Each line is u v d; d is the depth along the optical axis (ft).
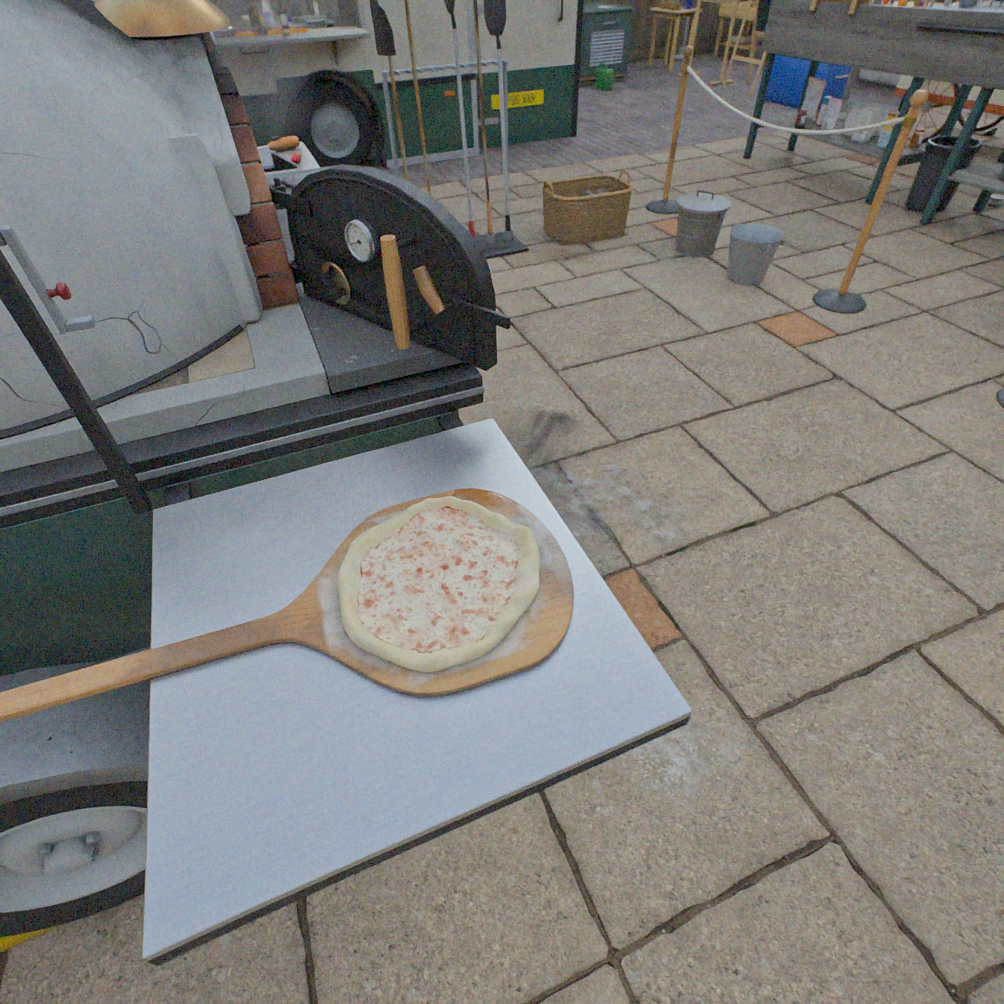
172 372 3.578
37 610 3.617
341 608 2.516
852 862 4.527
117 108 3.222
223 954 4.233
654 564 6.673
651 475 7.736
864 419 8.455
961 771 4.978
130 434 3.357
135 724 3.491
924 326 10.295
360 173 3.251
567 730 2.204
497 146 19.053
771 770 5.021
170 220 3.360
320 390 3.636
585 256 12.853
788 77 21.890
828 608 6.174
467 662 2.356
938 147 13.313
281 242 3.942
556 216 13.007
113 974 4.185
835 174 16.370
